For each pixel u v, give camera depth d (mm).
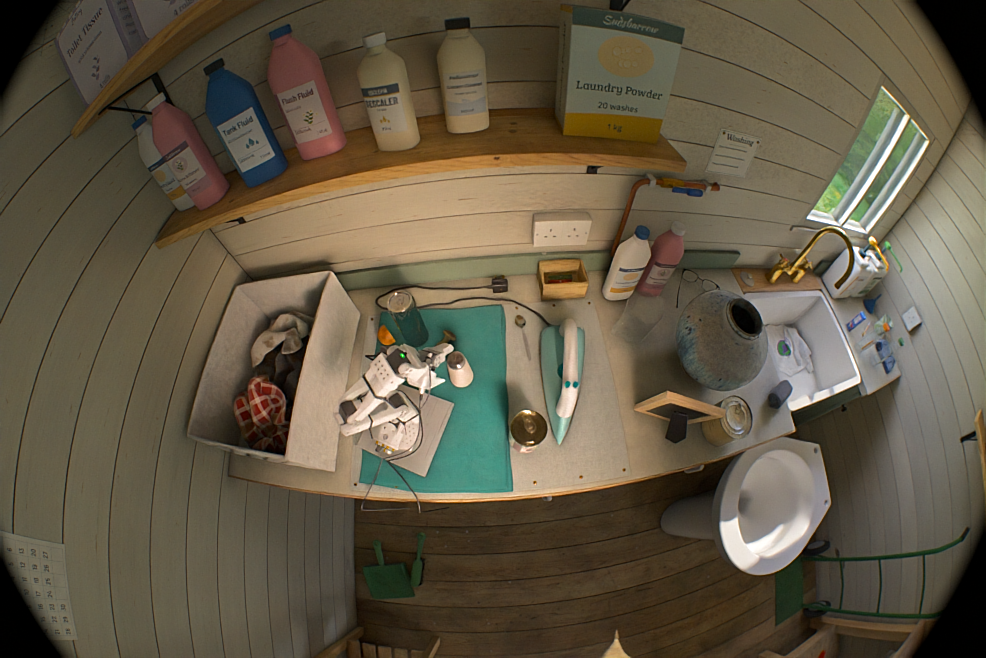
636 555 1186
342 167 429
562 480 627
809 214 697
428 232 784
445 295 906
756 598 887
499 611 1102
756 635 748
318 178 420
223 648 341
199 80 318
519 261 875
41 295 156
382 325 798
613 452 648
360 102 468
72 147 162
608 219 764
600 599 1089
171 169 341
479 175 645
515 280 919
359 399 553
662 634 921
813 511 683
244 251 751
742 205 681
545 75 449
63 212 184
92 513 193
